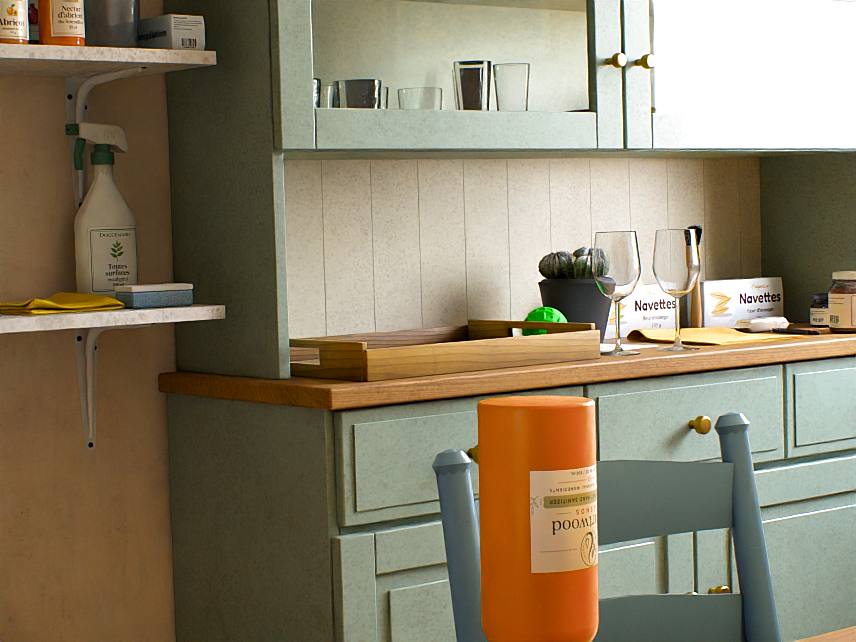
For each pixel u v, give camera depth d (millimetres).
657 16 3543
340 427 2581
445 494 1563
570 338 2878
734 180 3686
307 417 2616
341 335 2974
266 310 2717
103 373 2853
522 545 1247
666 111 3235
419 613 2672
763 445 3113
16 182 2756
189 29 2663
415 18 3185
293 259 3042
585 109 3234
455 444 2702
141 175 2885
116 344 2865
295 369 2755
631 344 3216
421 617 2674
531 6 3309
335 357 2680
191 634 2894
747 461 1784
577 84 3420
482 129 2896
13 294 2757
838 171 3577
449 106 3235
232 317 2788
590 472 1262
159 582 2923
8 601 2765
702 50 3621
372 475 2611
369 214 3135
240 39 2729
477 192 3279
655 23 3540
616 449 2903
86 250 2747
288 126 2673
